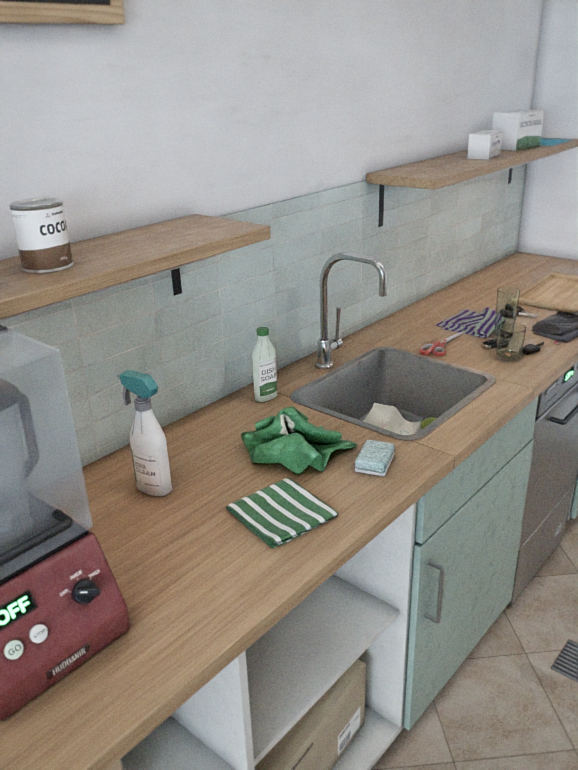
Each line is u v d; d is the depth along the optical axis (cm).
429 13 205.5
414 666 169.4
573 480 245.6
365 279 215.1
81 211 134.5
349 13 178.6
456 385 191.9
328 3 171.7
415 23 201.5
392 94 201.9
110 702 94.4
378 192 208.1
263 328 169.6
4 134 119.3
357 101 190.5
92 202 135.8
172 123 145.4
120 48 131.8
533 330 213.2
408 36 200.5
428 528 154.1
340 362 196.7
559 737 186.7
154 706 93.5
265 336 169.3
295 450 141.9
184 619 108.0
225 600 111.5
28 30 117.8
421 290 244.0
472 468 164.9
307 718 156.9
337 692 163.0
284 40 163.6
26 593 94.3
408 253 230.7
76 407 144.7
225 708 121.6
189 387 168.6
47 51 121.2
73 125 128.6
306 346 200.7
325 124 182.8
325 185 189.4
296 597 113.8
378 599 166.4
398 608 163.3
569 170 274.3
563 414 214.7
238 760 125.4
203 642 103.6
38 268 114.7
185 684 96.9
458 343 206.7
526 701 197.3
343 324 212.3
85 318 140.7
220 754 129.6
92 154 133.1
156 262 122.2
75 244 132.8
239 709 118.3
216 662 101.2
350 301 211.9
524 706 195.9
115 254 124.8
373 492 137.7
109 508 135.6
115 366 149.7
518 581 226.1
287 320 190.8
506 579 209.9
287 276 185.9
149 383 129.2
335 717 162.4
